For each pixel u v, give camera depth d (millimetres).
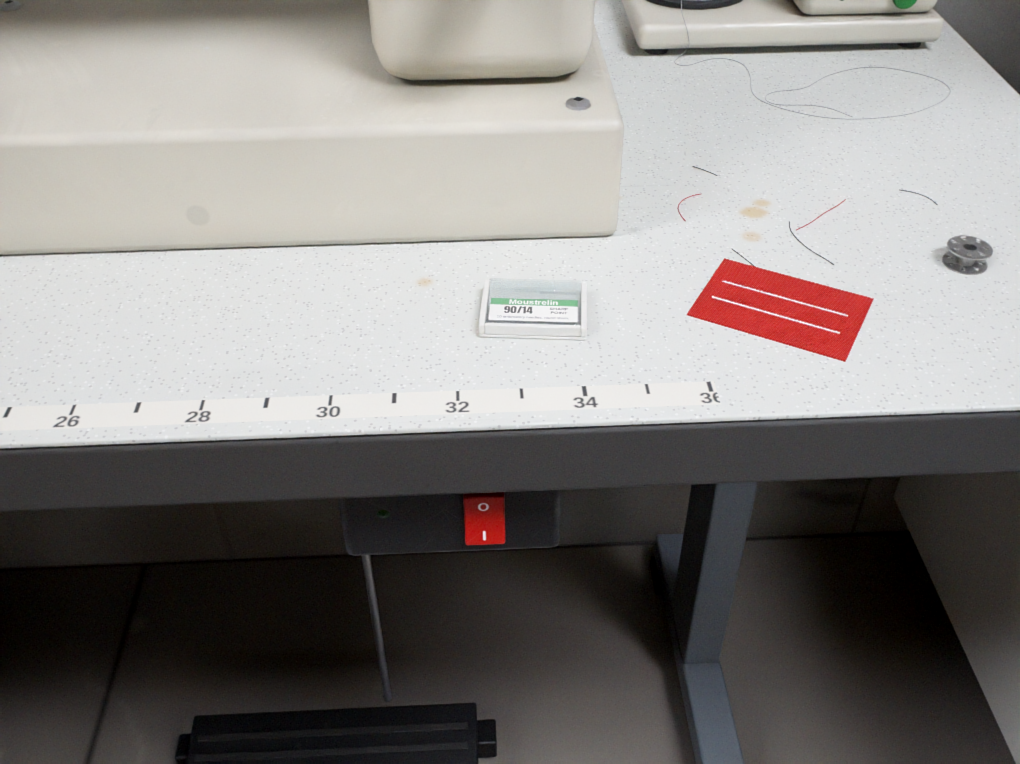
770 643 1198
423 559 1299
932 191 525
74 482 400
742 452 407
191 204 468
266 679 1165
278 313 447
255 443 391
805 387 406
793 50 666
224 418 394
